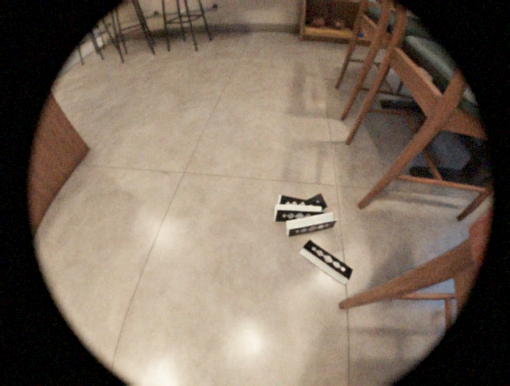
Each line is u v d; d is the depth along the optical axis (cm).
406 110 103.1
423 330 46.3
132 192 76.0
